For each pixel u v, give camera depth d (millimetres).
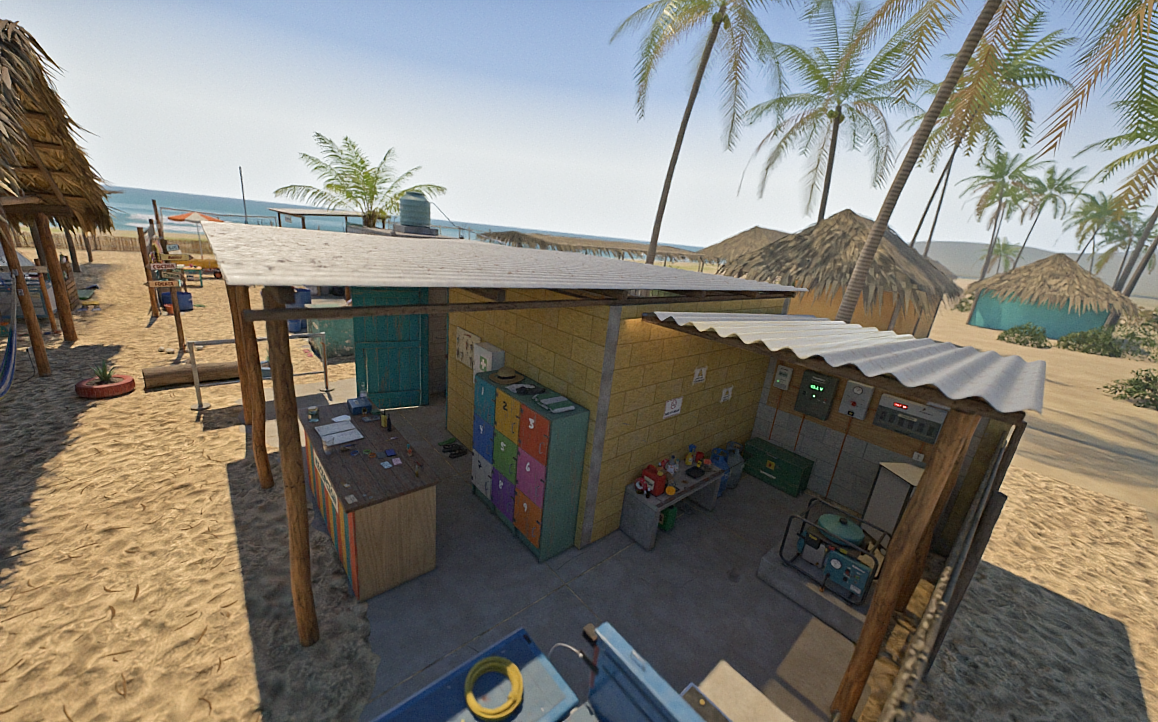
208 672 2678
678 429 4623
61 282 7619
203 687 2594
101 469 4475
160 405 5924
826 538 3595
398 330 6216
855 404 4884
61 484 4196
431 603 3314
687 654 3118
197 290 13197
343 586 3382
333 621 3086
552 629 3203
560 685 2083
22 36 4756
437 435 5893
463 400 5565
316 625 2906
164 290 10998
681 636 3256
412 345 6352
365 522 3095
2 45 4665
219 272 15328
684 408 4578
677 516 4689
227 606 3123
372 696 2636
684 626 3344
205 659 2750
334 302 13511
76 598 3066
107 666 2650
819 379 5139
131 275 14402
